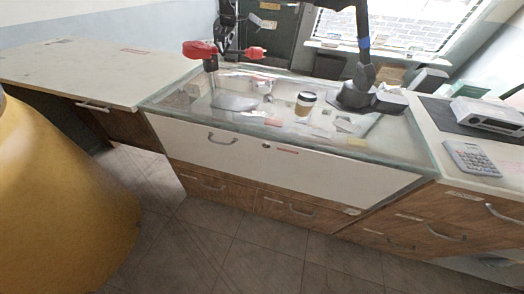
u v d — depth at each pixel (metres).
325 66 2.764
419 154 0.600
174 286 1.006
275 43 2.963
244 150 0.709
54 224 0.653
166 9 1.868
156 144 1.425
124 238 1.042
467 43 2.287
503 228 0.614
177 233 1.202
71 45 1.077
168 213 1.294
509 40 1.949
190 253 1.124
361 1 0.470
